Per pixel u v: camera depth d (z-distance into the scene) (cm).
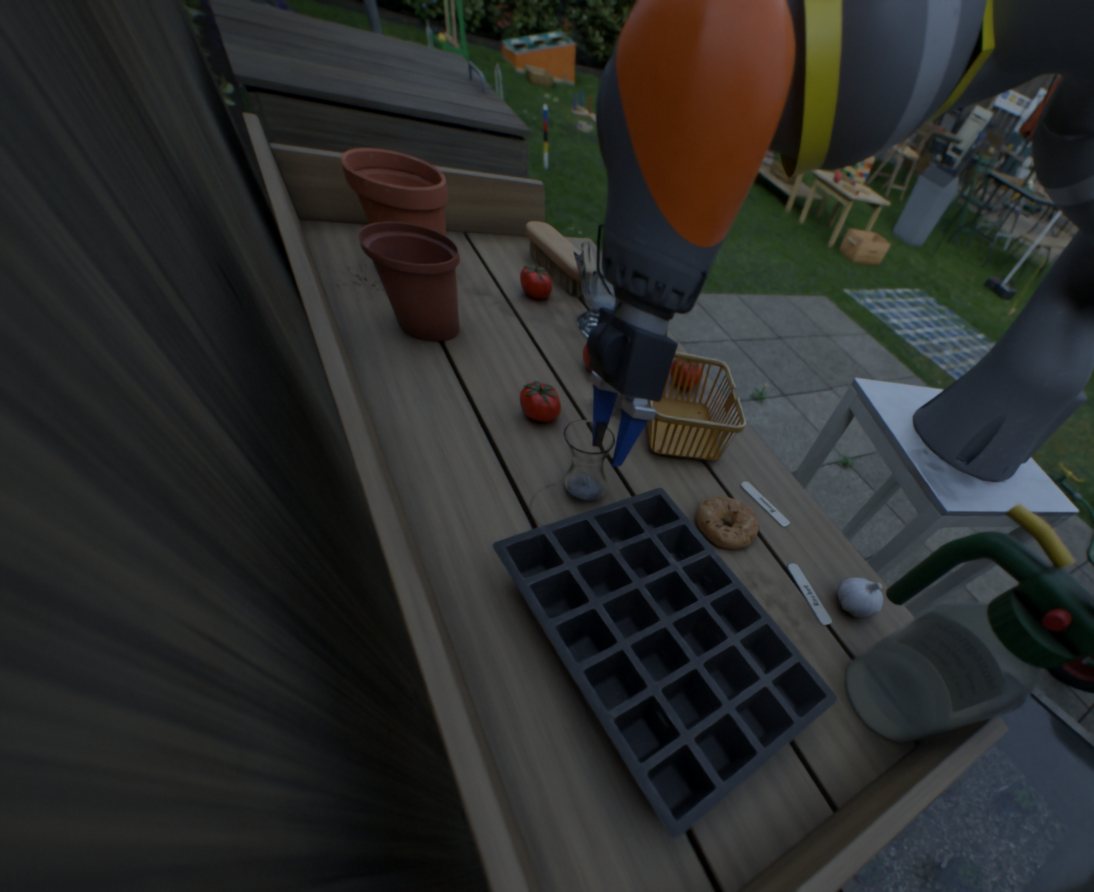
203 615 24.8
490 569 46.1
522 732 38.3
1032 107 980.0
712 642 45.7
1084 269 63.4
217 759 21.4
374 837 37.8
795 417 241.9
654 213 33.3
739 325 286.0
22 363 19.1
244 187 115.1
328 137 116.6
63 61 34.1
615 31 587.6
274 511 42.9
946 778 36.5
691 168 31.3
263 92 107.0
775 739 39.0
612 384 43.5
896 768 43.5
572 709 40.5
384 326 63.0
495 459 54.7
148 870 16.3
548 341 71.6
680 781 39.4
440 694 27.2
